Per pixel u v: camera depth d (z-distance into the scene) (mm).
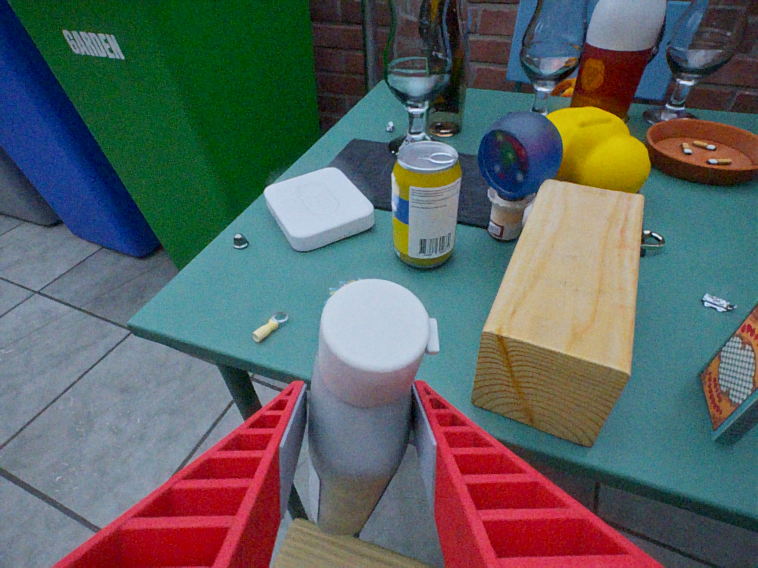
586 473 304
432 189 378
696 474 292
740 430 293
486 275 442
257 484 95
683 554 886
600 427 286
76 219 1576
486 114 736
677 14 958
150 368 1260
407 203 395
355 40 1410
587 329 270
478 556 76
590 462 299
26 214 1742
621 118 593
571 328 271
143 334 409
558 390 280
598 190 388
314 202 502
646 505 953
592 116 484
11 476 1042
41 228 1795
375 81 1354
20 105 1194
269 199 513
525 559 74
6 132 1338
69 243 1714
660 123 624
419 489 990
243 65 1048
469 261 458
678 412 325
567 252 326
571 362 259
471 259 461
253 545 88
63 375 1251
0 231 1787
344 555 501
